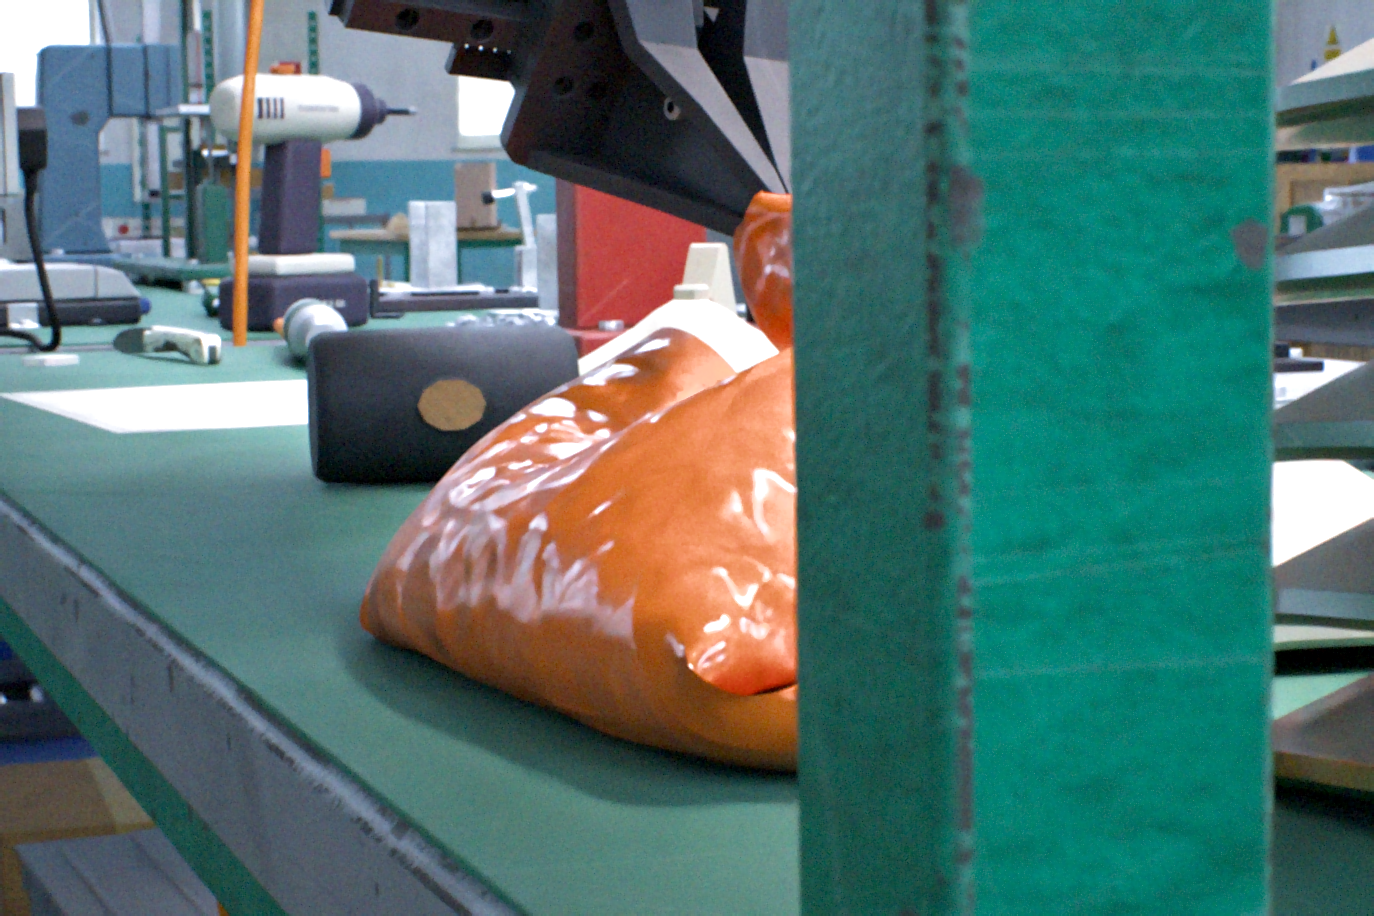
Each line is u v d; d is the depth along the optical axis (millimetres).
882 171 276
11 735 4201
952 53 264
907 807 278
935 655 271
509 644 553
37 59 4140
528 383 1014
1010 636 271
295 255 2256
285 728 570
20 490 1029
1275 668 608
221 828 623
